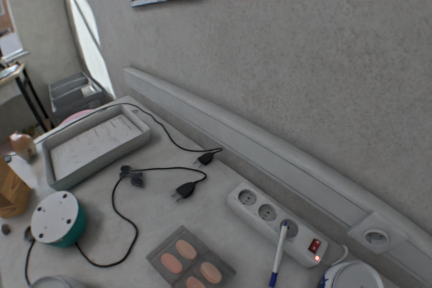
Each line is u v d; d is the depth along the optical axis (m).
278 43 0.247
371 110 0.193
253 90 0.332
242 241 0.323
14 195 0.300
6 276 0.200
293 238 0.286
